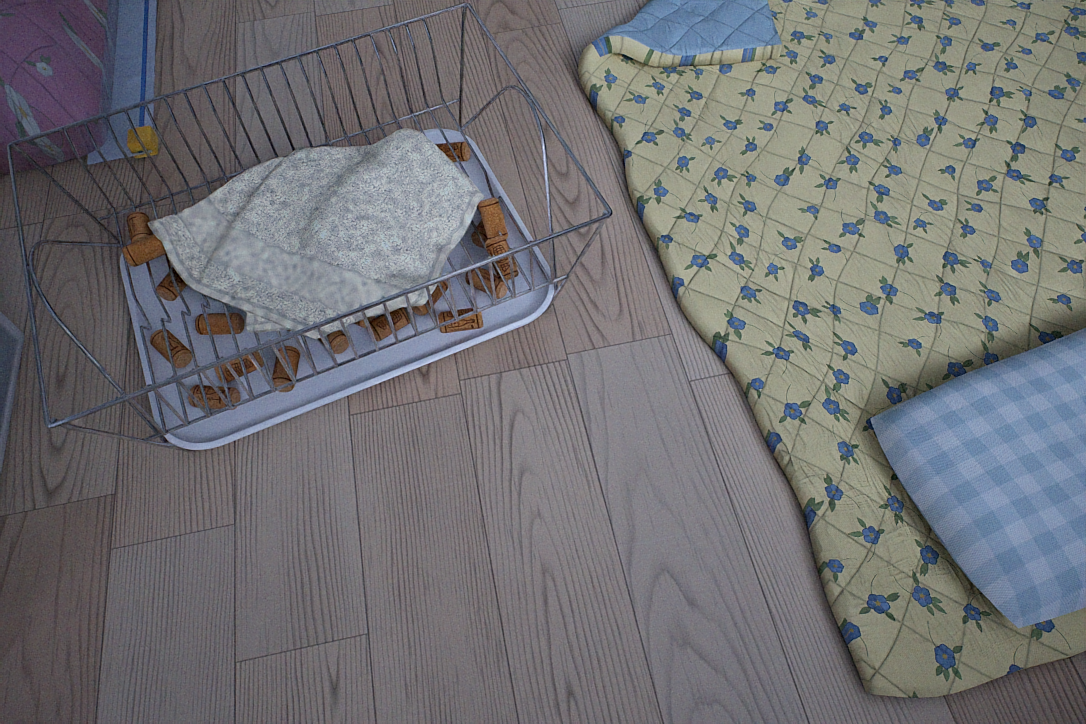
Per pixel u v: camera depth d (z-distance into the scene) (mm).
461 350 832
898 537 694
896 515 706
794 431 745
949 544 664
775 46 1019
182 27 1137
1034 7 1078
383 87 1055
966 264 854
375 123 1019
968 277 844
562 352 827
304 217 803
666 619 681
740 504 733
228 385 801
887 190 911
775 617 679
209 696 660
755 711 641
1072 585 615
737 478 747
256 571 715
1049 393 697
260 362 797
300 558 720
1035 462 658
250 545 728
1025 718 632
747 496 737
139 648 682
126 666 675
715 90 1012
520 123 1010
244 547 727
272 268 792
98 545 732
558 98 1033
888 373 786
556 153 980
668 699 648
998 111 974
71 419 612
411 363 787
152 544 731
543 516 733
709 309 821
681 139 959
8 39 868
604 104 990
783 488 740
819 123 975
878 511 705
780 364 784
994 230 878
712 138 965
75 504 754
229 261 793
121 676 670
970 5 1086
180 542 731
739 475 749
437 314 839
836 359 796
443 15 1133
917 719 634
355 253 771
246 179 842
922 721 633
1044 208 892
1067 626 645
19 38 872
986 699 640
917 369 788
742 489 741
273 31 1126
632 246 899
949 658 633
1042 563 622
